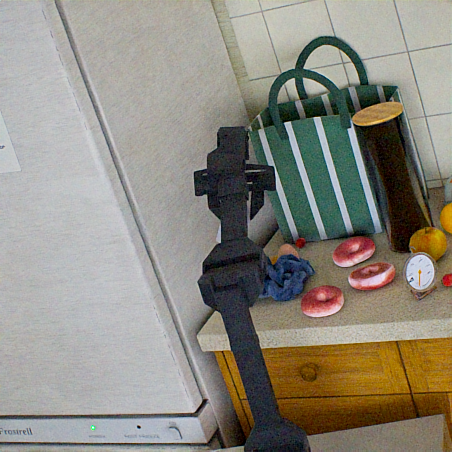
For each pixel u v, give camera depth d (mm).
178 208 2252
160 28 2261
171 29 2300
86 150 2027
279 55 2504
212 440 2279
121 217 2074
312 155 2338
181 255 2243
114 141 2075
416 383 2088
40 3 1921
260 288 1698
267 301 2240
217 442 2293
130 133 2125
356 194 2342
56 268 2196
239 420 2318
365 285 2128
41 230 2165
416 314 1995
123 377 2263
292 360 2192
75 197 2090
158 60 2242
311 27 2439
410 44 2363
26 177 2117
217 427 2300
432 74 2375
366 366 2119
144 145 2164
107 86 2072
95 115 2031
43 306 2261
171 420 2271
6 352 2374
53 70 1972
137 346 2206
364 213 2358
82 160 2041
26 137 2070
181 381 2205
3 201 2170
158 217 2182
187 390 2215
